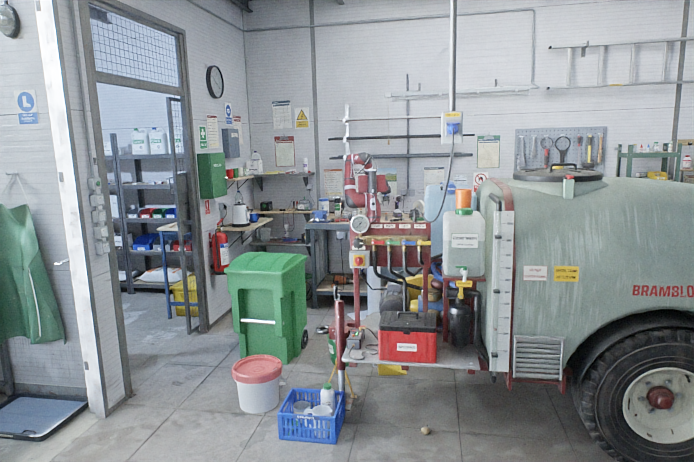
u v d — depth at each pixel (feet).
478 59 15.939
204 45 14.329
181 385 11.355
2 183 10.212
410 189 17.054
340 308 9.794
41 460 8.763
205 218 14.452
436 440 9.001
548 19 15.341
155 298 17.926
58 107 8.943
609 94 15.409
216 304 15.219
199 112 14.046
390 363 8.339
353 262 8.997
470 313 8.336
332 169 17.519
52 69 8.825
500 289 7.727
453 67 7.502
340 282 16.604
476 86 16.103
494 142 16.304
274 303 11.747
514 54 15.710
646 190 7.825
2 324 10.556
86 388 10.783
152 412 10.238
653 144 15.437
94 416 10.151
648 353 7.497
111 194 19.395
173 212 18.264
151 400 10.723
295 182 17.877
